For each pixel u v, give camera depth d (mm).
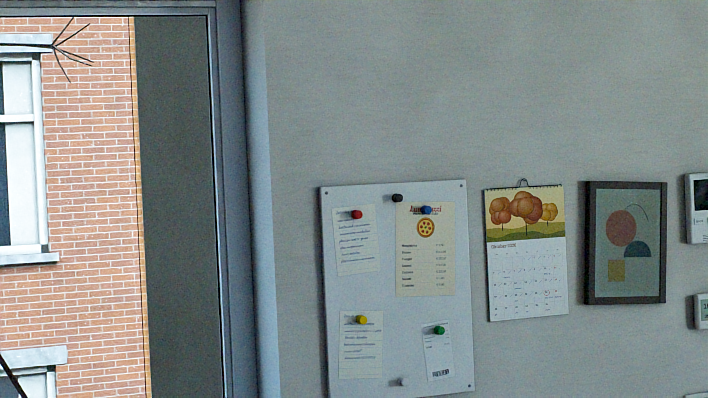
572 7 3824
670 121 3943
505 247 3745
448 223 3675
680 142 3955
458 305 3687
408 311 3634
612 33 3872
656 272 3907
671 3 3943
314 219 3550
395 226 3620
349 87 3584
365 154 3601
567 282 3822
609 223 3849
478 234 3722
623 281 3867
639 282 3886
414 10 3650
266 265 3554
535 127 3784
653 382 3926
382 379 3608
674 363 3951
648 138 3916
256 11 3533
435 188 3661
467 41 3707
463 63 3703
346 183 3582
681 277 3959
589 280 3824
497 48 3740
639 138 3905
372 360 3597
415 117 3653
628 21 3891
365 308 3590
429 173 3668
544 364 3797
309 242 3546
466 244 3695
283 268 3520
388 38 3623
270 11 3505
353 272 3576
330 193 3553
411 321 3637
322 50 3556
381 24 3616
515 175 3762
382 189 3606
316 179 3552
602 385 3865
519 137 3766
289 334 3527
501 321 3748
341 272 3564
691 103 3969
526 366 3777
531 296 3774
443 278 3670
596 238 3835
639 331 3908
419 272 3644
